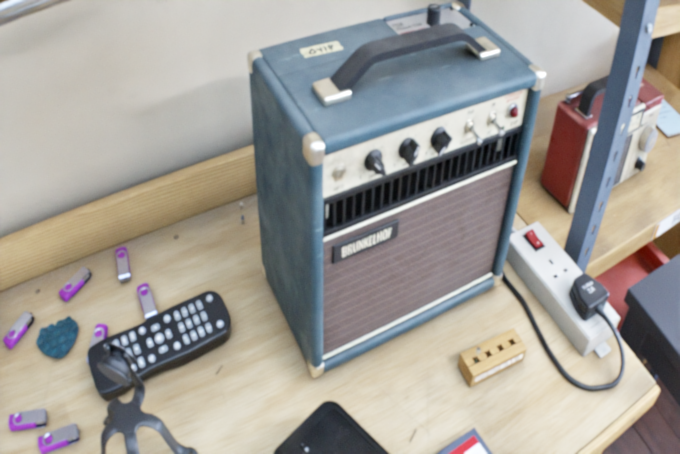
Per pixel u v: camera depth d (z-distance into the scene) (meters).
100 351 0.721
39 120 0.764
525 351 0.753
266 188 0.717
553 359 0.758
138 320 0.799
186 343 0.742
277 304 0.825
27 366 0.737
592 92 0.895
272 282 0.805
